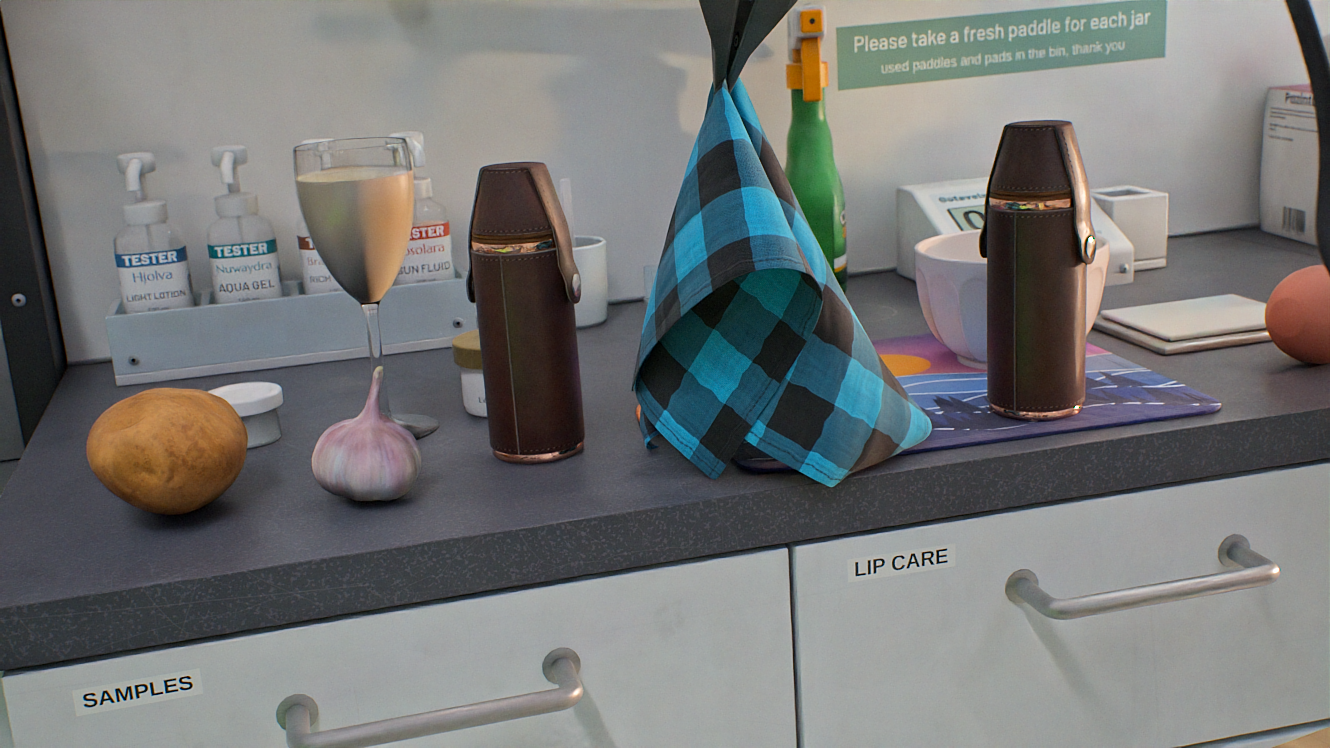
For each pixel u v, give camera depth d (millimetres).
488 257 797
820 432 749
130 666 701
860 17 1221
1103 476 811
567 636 754
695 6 1183
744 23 708
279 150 1129
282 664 719
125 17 1081
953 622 811
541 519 741
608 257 1215
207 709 715
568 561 742
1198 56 1308
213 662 710
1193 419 830
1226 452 827
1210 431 821
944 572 802
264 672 718
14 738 695
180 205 1121
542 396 815
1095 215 1197
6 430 1129
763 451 753
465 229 1180
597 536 743
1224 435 824
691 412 770
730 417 760
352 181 833
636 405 928
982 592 812
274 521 764
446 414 935
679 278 737
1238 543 843
